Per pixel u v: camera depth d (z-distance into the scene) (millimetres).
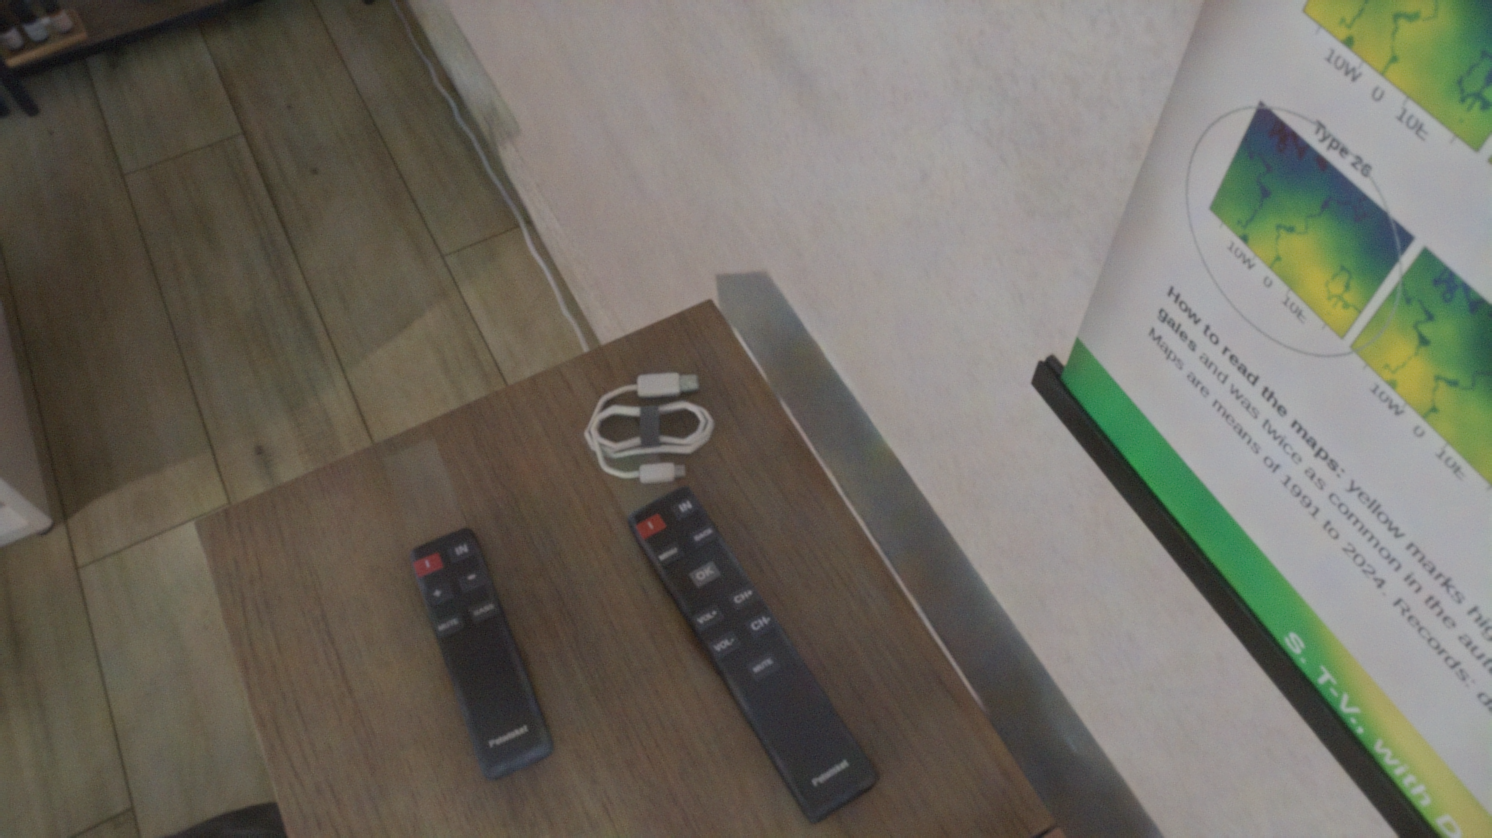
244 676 651
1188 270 382
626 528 696
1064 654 625
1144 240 396
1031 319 503
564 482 714
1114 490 500
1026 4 411
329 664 654
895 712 632
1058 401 493
